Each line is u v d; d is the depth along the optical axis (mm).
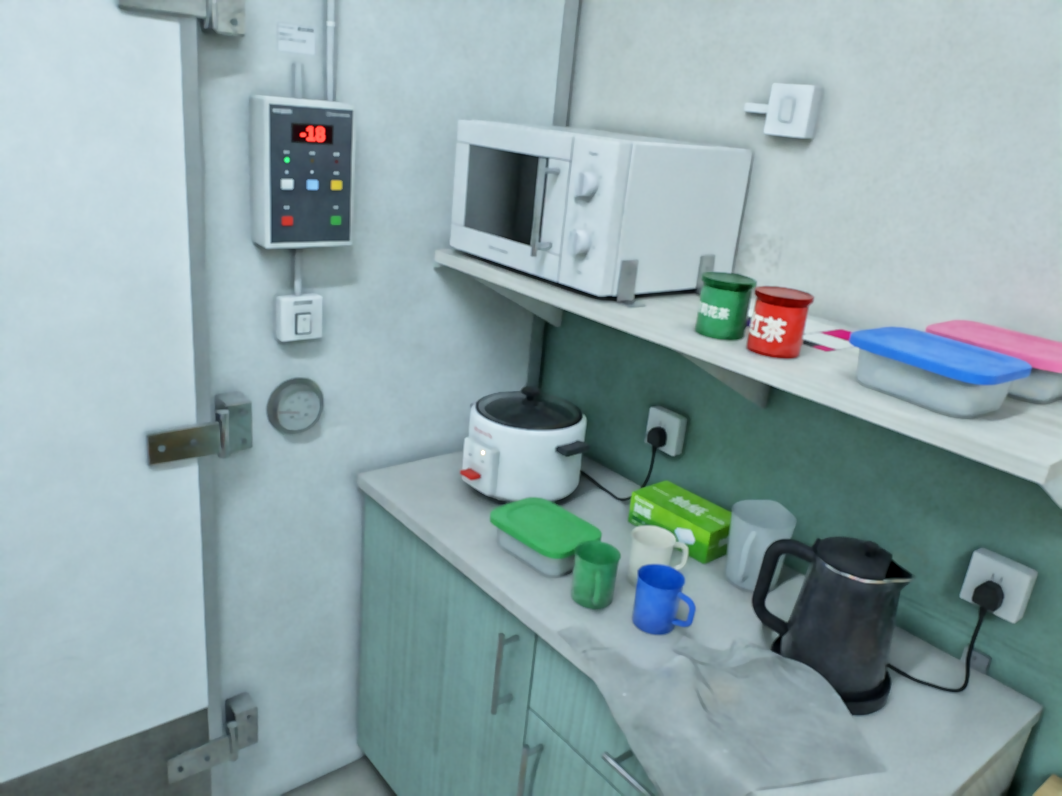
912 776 1116
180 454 1486
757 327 1200
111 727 1587
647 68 1719
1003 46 1202
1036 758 1309
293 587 1853
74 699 1521
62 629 1465
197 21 1366
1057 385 1203
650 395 1844
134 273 1350
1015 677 1317
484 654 1558
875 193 1381
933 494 1377
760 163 1543
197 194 1371
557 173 1443
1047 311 1207
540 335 2078
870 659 1209
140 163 1303
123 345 1375
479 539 1603
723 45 1569
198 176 1363
